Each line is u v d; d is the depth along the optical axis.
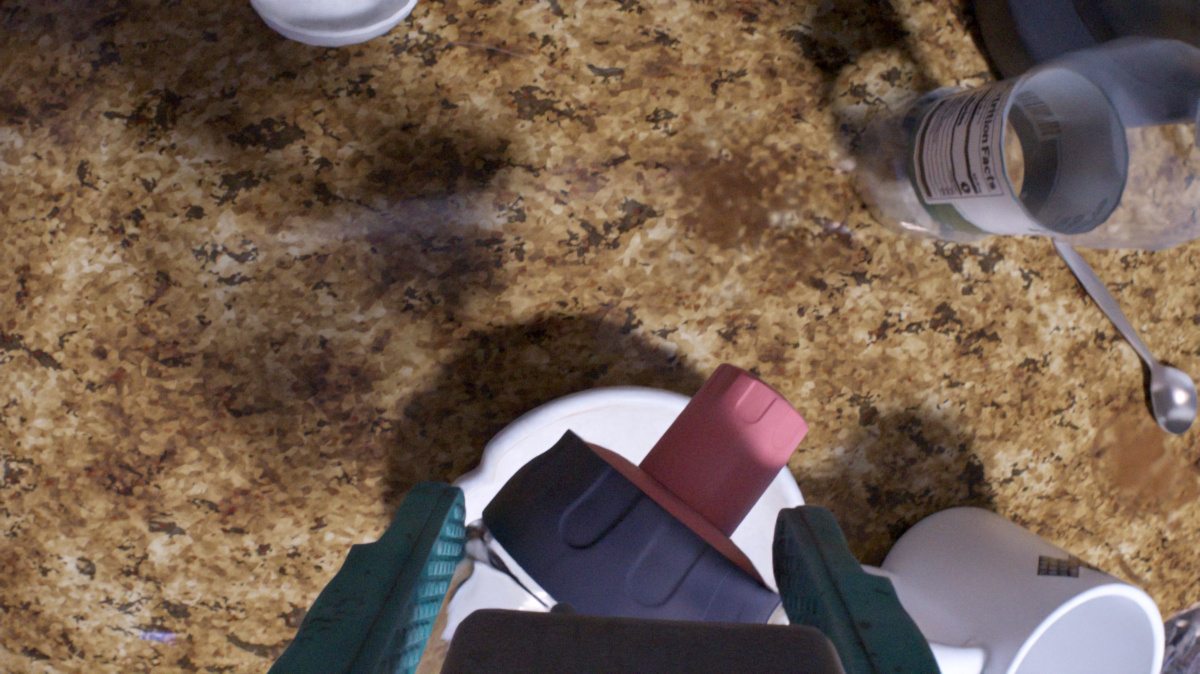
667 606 0.159
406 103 0.332
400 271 0.340
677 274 0.355
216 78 0.321
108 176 0.319
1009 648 0.273
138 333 0.329
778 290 0.362
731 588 0.166
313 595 0.352
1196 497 0.411
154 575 0.342
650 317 0.356
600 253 0.350
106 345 0.328
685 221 0.353
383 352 0.343
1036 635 0.268
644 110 0.345
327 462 0.346
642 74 0.343
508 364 0.351
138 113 0.318
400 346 0.344
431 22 0.330
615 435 0.323
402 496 0.352
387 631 0.122
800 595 0.155
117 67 0.314
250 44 0.321
